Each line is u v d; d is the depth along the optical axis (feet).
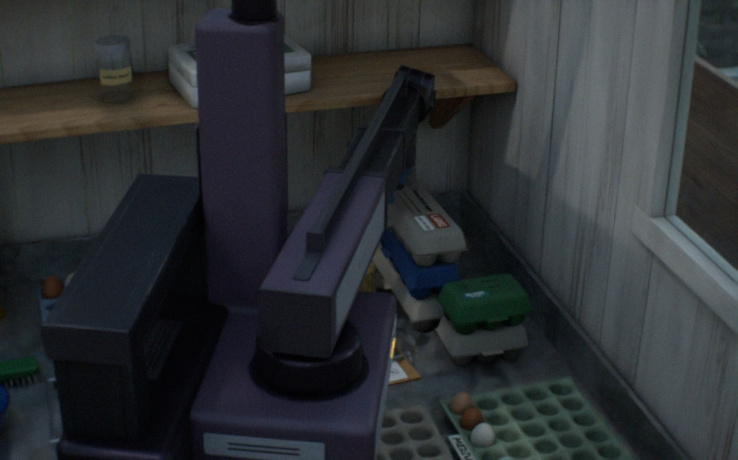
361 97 7.576
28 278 8.296
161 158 8.256
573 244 7.336
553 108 7.382
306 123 8.460
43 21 7.599
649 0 6.046
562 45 7.141
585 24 6.806
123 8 7.718
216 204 5.492
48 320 4.557
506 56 7.991
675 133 6.047
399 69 7.346
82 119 7.194
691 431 6.127
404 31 8.361
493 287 7.395
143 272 4.906
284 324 4.967
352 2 8.161
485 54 8.351
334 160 8.649
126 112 7.296
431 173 8.920
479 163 8.727
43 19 7.594
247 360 5.359
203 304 5.722
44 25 7.613
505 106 8.118
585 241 7.155
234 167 5.399
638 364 6.657
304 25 8.136
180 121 7.299
